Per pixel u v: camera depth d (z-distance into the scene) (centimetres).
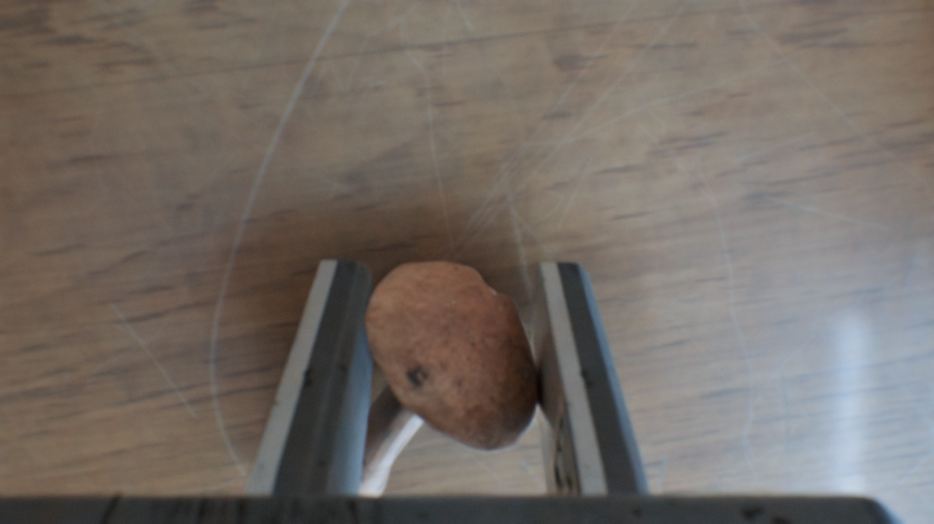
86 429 14.8
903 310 14.9
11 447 14.8
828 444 15.8
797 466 15.9
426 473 15.5
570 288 12.3
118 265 13.8
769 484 16.0
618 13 13.0
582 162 13.7
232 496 7.0
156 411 14.7
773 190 14.1
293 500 7.0
